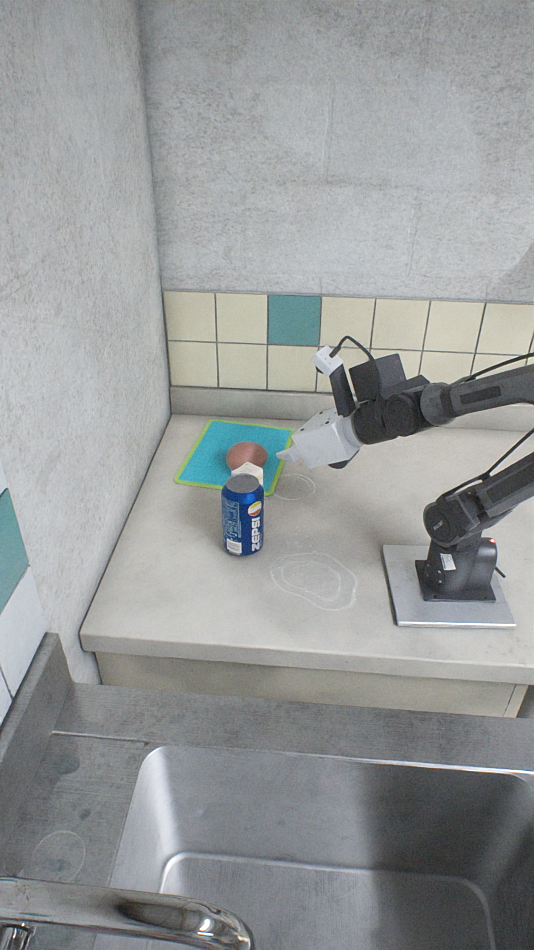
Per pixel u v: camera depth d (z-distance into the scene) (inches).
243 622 32.91
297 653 31.55
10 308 23.30
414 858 31.11
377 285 44.54
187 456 45.97
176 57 37.66
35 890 12.51
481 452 46.91
